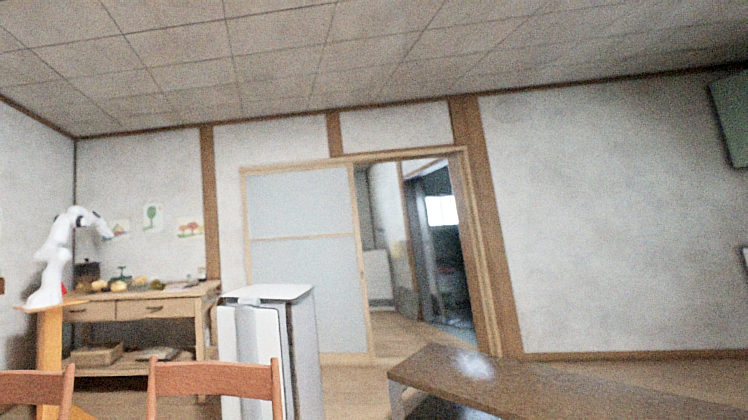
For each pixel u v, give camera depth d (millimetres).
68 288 2712
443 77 2272
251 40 1736
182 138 2838
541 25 1762
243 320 1264
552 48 1993
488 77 2313
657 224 2272
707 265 2200
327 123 2673
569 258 2315
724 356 2113
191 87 2193
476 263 2377
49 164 2590
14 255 2162
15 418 1894
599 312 2246
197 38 1692
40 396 779
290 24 1629
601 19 1743
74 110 2425
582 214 2343
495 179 2453
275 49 1828
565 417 951
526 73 2289
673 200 2280
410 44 1861
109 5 1433
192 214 2731
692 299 2185
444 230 4784
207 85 2180
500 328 2302
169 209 2764
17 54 1731
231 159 2752
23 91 2110
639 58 2179
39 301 1727
